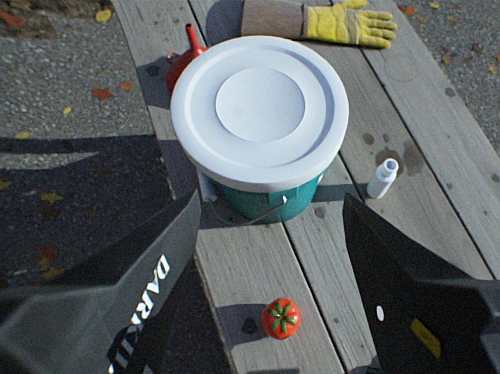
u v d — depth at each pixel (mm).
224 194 485
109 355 69
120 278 71
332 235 551
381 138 622
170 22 663
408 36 714
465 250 566
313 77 407
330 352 493
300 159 366
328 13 685
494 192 609
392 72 676
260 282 515
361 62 676
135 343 79
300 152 373
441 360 70
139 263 79
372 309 105
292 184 371
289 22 661
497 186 614
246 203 458
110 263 76
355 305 518
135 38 642
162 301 94
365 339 504
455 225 580
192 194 114
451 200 595
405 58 692
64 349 55
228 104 383
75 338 58
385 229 101
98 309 64
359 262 112
